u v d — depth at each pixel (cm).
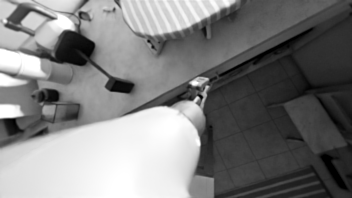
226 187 113.1
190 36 36.6
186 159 9.7
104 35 46.7
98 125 8.3
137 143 7.1
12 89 51.1
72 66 51.1
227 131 115.2
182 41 37.3
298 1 29.1
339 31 65.0
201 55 35.3
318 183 94.0
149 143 7.7
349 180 81.5
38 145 5.5
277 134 103.6
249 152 109.1
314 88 93.6
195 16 24.8
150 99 39.5
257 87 109.7
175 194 6.0
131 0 29.8
